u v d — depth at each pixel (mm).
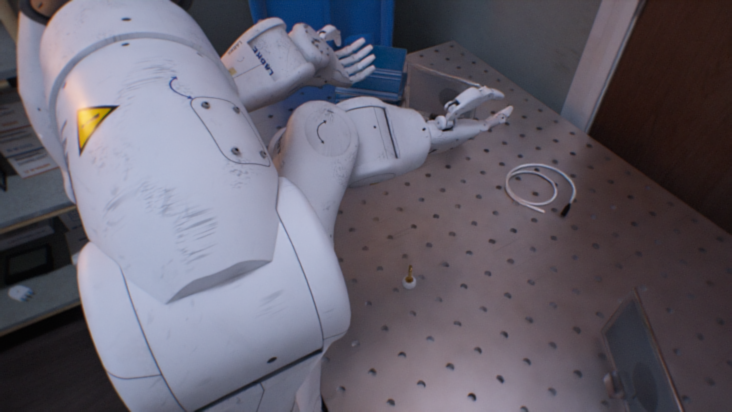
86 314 184
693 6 912
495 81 1211
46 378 1492
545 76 1304
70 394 1457
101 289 186
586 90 1183
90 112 208
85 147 202
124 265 188
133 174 190
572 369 689
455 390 667
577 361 697
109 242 190
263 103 690
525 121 1095
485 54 1491
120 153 194
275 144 552
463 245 845
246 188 203
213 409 224
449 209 905
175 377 191
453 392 665
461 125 622
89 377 1493
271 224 207
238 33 1784
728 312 754
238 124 223
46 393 1460
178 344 188
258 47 668
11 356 1542
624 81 1099
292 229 211
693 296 775
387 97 1064
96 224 194
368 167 535
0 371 1507
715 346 714
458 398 660
